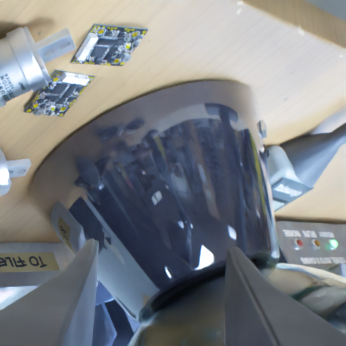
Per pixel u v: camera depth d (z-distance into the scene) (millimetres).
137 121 448
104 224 463
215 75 463
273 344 156
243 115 472
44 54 355
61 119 445
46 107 421
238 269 197
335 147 582
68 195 474
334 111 577
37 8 349
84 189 465
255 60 464
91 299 203
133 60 416
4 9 342
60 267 596
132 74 429
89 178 461
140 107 448
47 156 479
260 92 505
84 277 190
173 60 431
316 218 817
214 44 431
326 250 776
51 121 443
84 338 193
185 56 432
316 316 169
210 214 446
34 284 564
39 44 349
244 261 202
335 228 820
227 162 454
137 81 437
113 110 450
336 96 554
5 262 561
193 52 431
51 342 154
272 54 465
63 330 161
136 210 451
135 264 458
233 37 432
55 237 603
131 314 485
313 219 816
